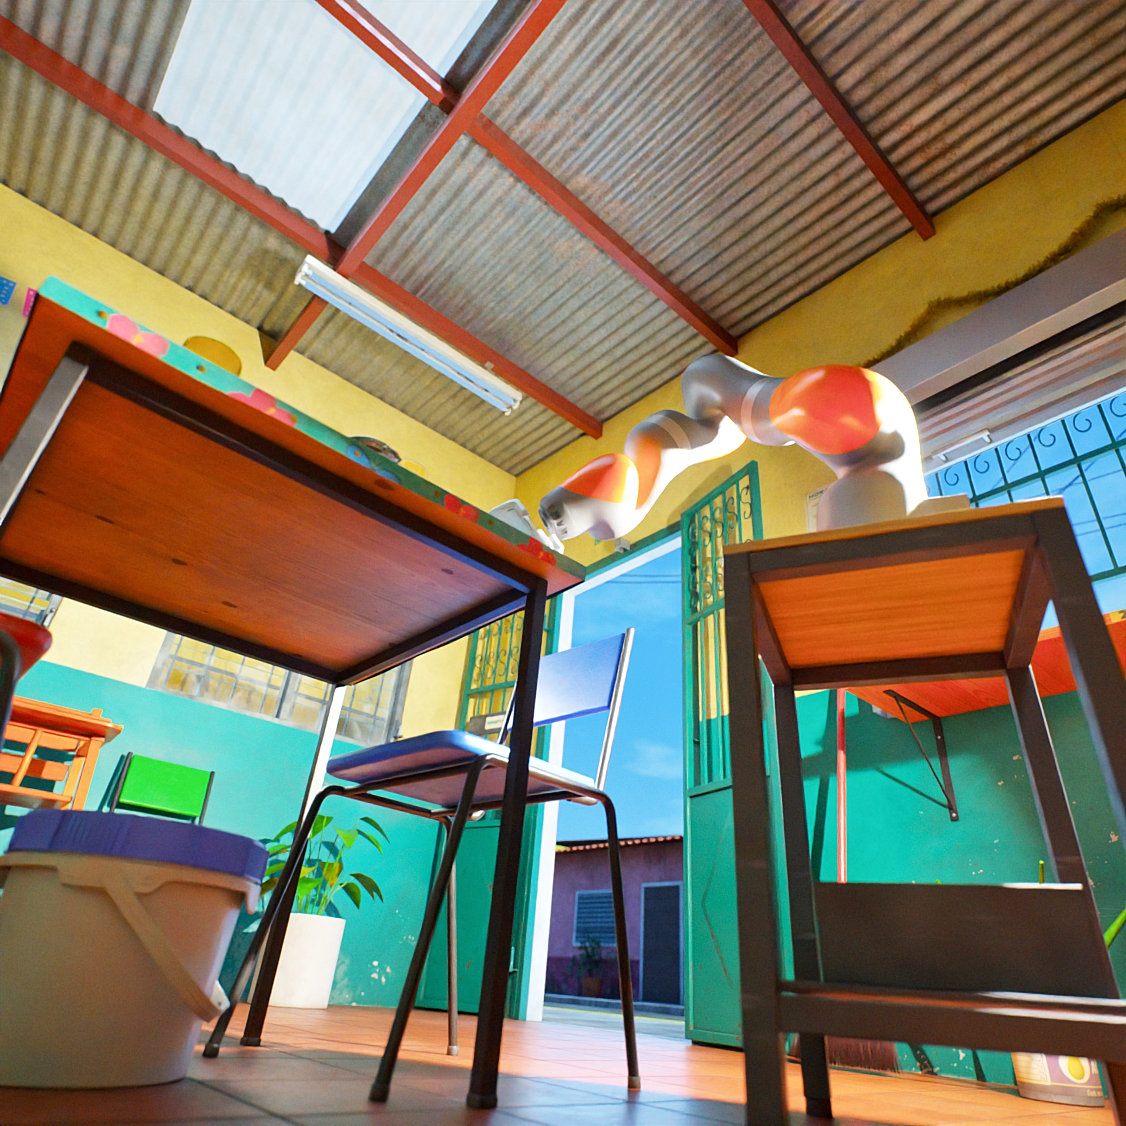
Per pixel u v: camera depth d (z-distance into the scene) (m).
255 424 0.922
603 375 4.067
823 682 1.263
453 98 2.736
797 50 2.445
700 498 3.455
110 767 2.863
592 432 4.338
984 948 0.722
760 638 1.126
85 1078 0.763
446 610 1.347
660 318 3.671
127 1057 0.792
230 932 0.947
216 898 0.907
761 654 1.177
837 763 2.273
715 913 2.403
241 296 3.835
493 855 3.415
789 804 1.183
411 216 3.299
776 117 2.744
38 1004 0.772
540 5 2.321
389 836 3.528
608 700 1.486
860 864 2.215
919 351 2.595
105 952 0.807
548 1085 1.079
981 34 2.440
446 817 1.539
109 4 2.650
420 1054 1.370
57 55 2.805
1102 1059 0.602
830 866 2.283
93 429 0.954
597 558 3.904
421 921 3.489
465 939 3.281
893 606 1.077
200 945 0.881
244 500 1.075
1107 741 0.710
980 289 2.708
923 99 2.632
